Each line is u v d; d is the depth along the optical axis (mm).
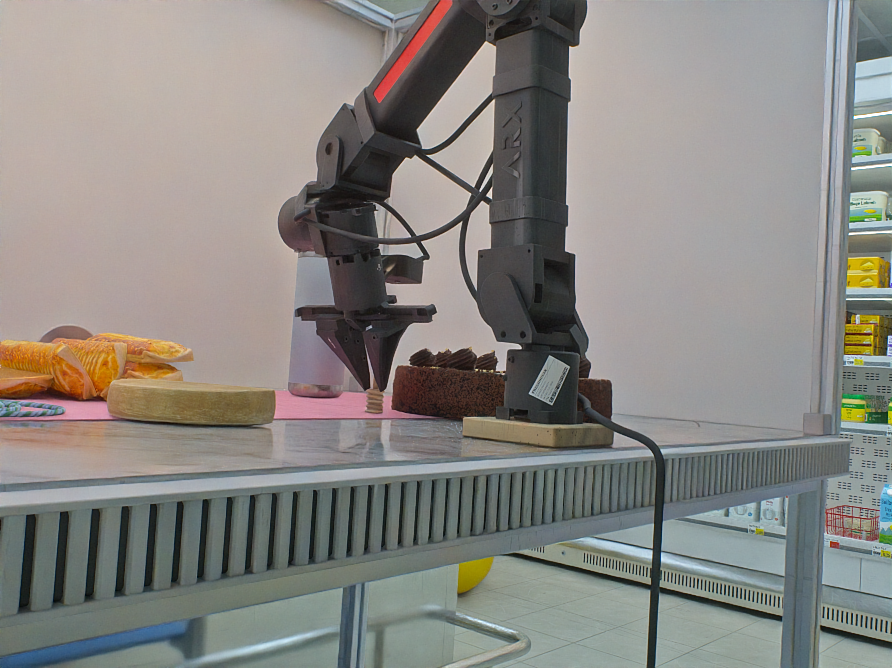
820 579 1136
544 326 724
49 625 362
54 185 1251
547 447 661
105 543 338
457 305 1606
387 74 843
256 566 393
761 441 941
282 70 1560
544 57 722
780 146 1232
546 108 722
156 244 1377
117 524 342
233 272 1489
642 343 1352
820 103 1200
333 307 942
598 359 1401
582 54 1465
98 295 1305
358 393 1521
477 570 3343
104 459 428
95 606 334
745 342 1244
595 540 3864
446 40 797
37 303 1236
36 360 848
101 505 335
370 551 450
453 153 1641
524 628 3013
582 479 605
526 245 700
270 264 1548
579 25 753
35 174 1230
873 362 3278
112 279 1321
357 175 883
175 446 506
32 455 426
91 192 1294
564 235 737
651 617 629
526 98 718
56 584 327
